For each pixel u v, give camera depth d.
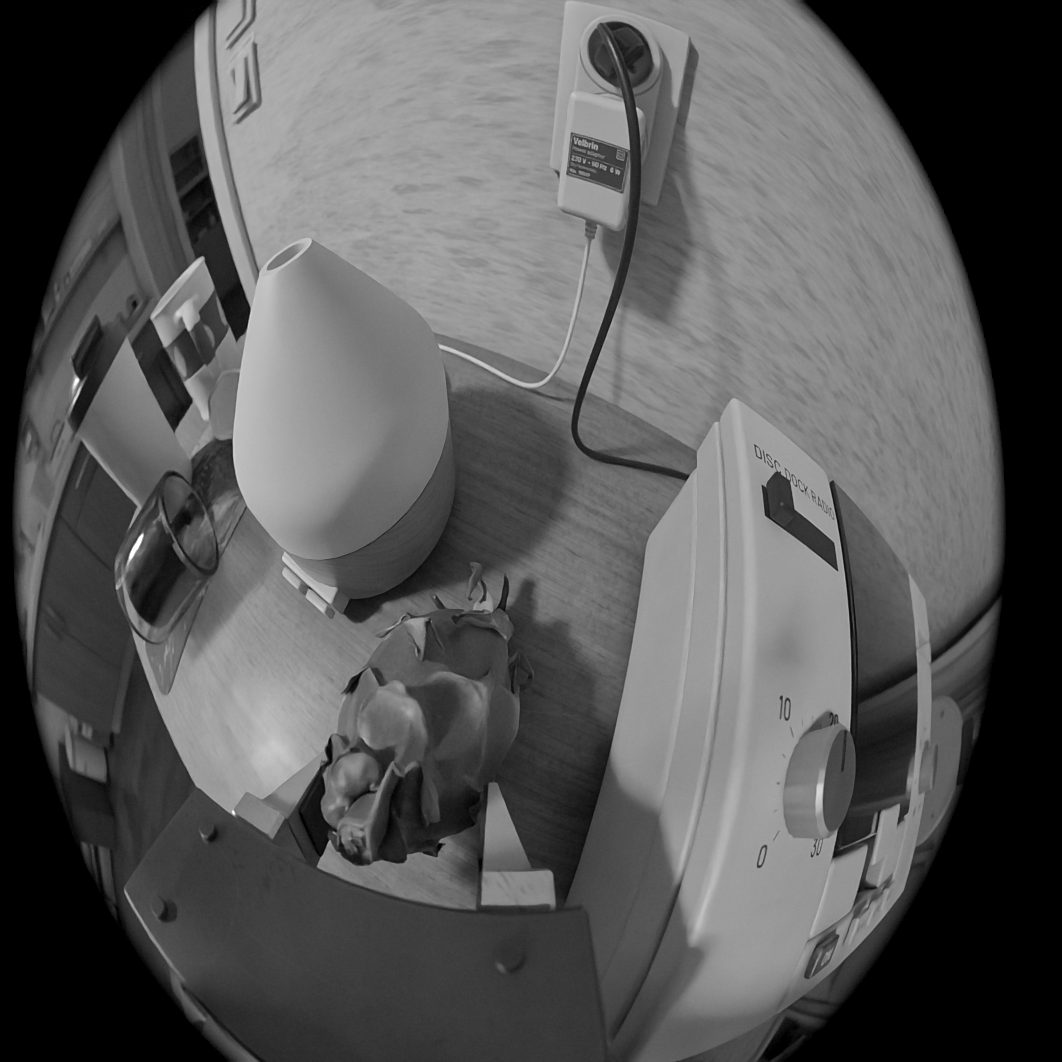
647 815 0.090
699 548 0.120
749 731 0.061
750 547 0.084
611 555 0.211
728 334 0.186
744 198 0.114
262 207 0.238
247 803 0.060
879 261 0.058
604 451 0.247
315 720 0.155
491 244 0.226
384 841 0.069
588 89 0.105
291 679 0.163
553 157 0.153
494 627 0.139
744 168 0.100
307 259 0.087
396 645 0.113
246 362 0.093
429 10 0.080
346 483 0.114
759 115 0.067
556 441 0.247
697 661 0.097
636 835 0.090
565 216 0.188
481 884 0.060
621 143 0.106
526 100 0.131
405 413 0.125
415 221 0.229
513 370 0.278
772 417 0.204
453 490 0.204
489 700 0.108
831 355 0.135
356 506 0.121
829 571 0.081
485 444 0.242
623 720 0.149
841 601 0.076
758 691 0.065
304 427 0.102
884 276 0.060
